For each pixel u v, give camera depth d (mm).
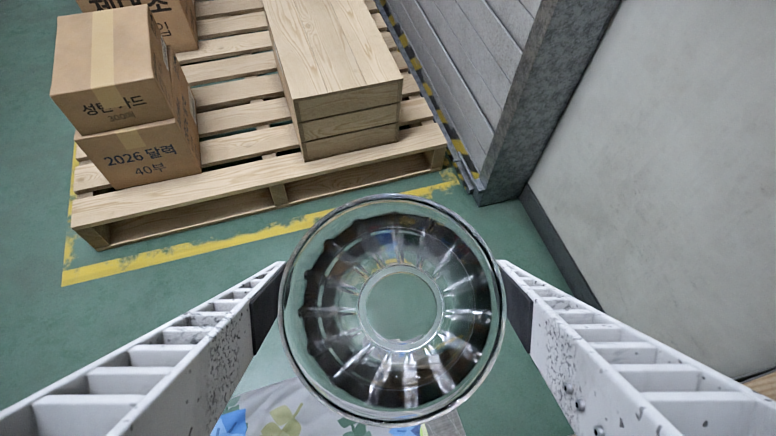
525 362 1152
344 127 1237
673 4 760
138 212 1193
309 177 1298
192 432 93
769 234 694
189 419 92
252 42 1603
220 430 367
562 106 1097
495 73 1143
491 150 1227
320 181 1424
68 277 1231
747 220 723
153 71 1010
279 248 1306
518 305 142
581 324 111
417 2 1556
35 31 1807
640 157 911
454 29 1317
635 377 88
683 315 900
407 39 1720
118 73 993
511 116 1079
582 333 109
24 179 1406
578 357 99
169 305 1199
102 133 1065
